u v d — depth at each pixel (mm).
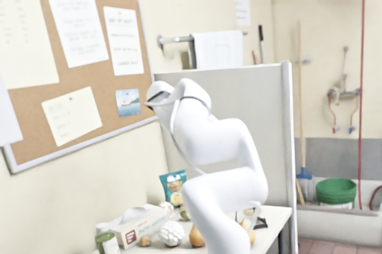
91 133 1353
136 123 1557
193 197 708
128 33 1473
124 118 1497
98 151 1409
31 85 1129
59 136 1232
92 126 1353
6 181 1102
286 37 2851
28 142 1138
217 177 743
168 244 1367
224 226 699
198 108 889
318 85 2895
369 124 2853
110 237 1280
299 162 3215
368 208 3031
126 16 1455
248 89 1479
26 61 1109
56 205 1264
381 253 2515
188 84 923
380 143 2873
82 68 1292
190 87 913
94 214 1420
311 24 2742
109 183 1475
